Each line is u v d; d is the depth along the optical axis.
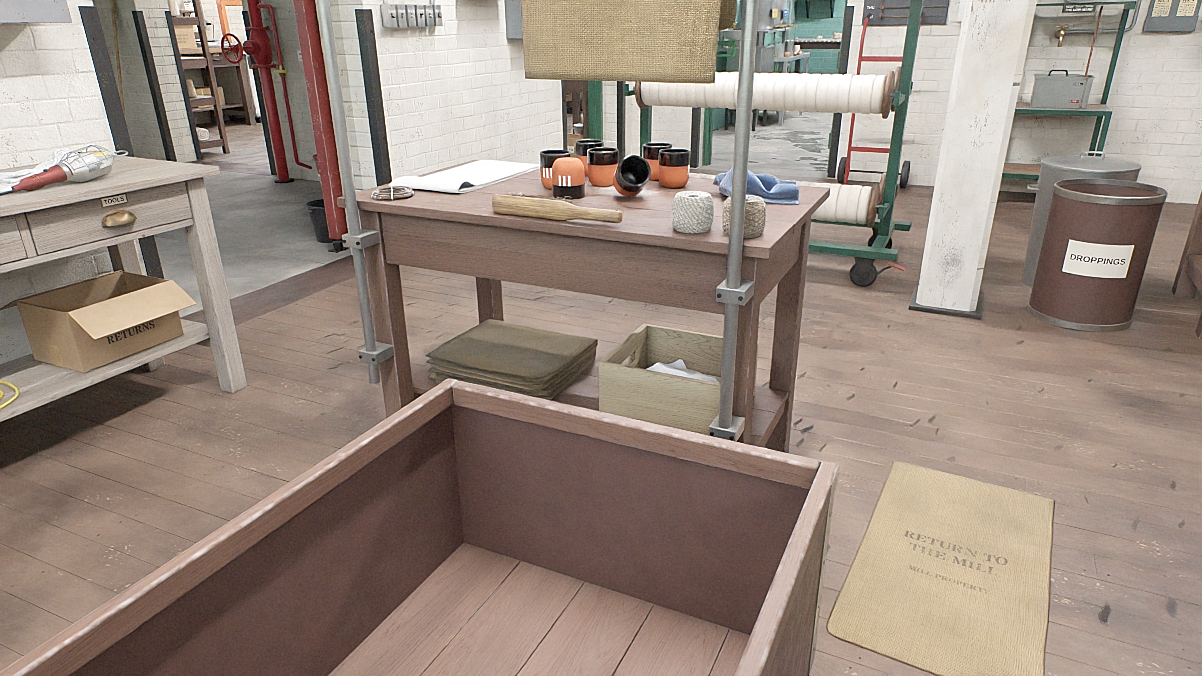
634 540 1.432
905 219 4.941
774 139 8.089
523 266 1.859
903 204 5.322
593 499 1.440
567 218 1.727
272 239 4.633
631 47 1.441
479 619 1.432
